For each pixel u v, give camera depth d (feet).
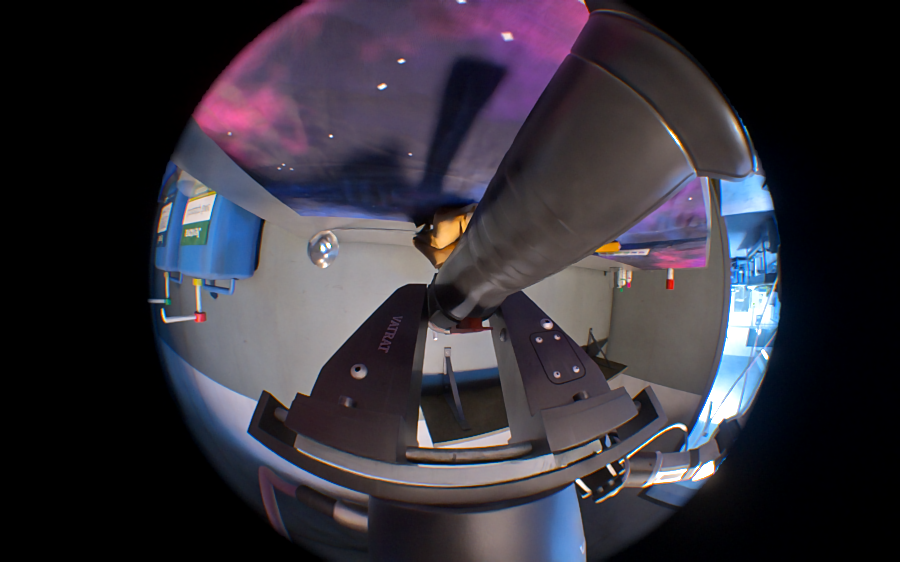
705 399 0.820
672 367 1.747
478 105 0.273
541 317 0.279
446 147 0.419
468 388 2.134
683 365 1.540
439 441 1.215
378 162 0.468
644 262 1.681
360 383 0.167
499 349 0.289
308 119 0.233
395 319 0.256
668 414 1.449
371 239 1.585
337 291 1.664
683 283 1.815
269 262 1.361
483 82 0.216
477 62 0.173
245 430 0.833
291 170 0.403
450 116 0.308
